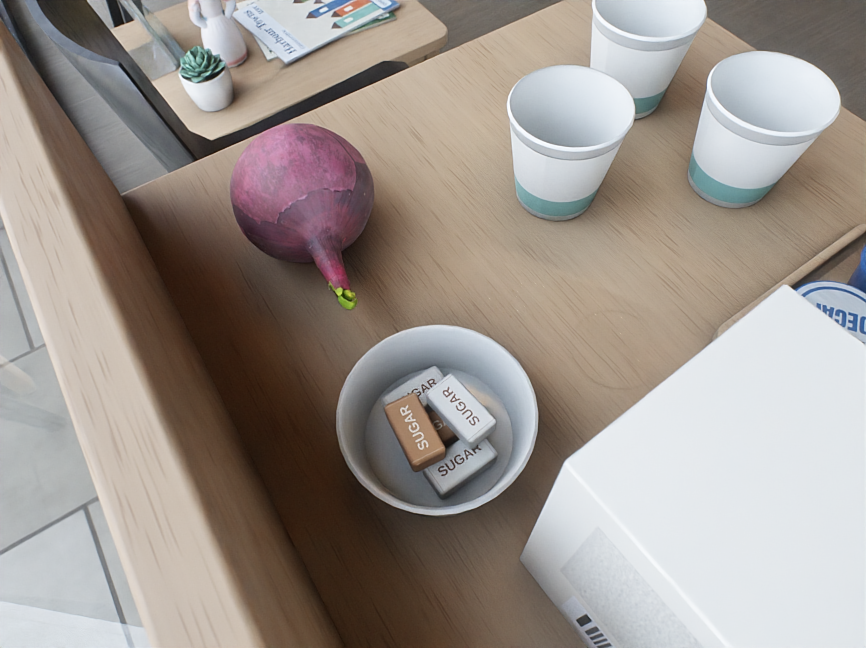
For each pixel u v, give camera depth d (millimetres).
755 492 143
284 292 334
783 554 136
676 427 152
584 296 326
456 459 266
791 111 338
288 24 1206
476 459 265
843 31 1817
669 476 145
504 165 378
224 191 374
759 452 148
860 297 281
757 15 1871
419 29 1204
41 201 198
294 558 240
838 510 140
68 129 296
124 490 148
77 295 179
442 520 269
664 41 335
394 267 340
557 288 329
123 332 172
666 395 156
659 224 350
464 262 340
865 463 146
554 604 250
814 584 132
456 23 1900
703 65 420
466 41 1852
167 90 1133
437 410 270
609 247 342
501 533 265
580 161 302
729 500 142
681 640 148
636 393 297
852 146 376
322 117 406
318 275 339
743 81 340
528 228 351
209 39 1112
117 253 229
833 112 307
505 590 253
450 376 274
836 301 280
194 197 372
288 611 172
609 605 183
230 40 1121
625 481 145
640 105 382
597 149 295
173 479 149
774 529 138
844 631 128
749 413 153
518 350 311
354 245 349
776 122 348
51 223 193
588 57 429
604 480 145
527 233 350
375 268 340
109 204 290
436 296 329
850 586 132
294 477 281
